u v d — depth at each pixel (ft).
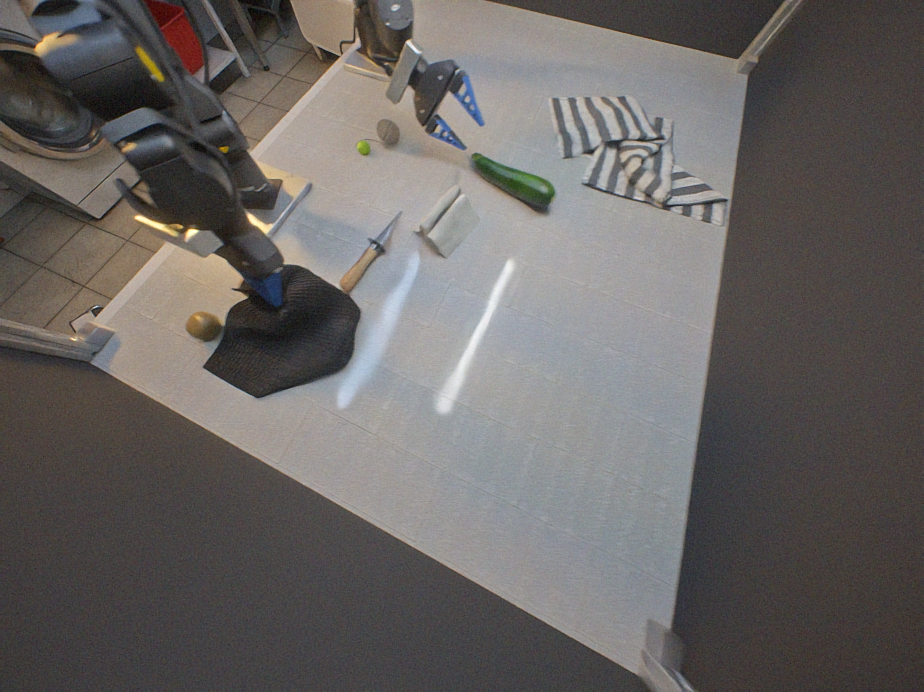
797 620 0.830
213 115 1.433
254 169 1.705
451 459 1.385
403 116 2.230
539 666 0.889
